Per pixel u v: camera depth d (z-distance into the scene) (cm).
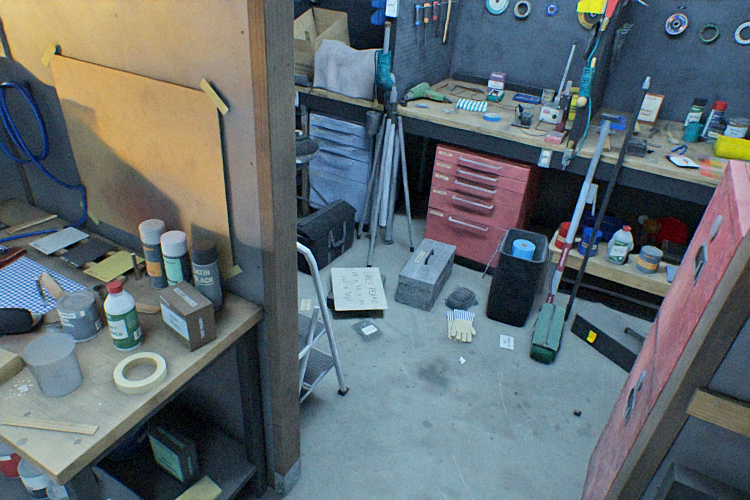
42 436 105.0
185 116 126.3
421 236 363.6
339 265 325.4
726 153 263.9
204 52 115.6
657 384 129.8
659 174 248.1
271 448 181.4
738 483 112.7
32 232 167.5
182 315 122.7
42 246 159.5
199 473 174.9
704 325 105.2
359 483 198.5
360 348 262.4
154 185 144.8
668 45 302.6
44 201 181.5
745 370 101.0
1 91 149.8
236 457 182.1
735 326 97.9
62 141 159.1
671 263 291.4
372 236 312.8
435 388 242.7
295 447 186.0
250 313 142.3
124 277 149.4
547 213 384.8
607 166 258.5
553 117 290.0
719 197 133.8
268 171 121.9
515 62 346.3
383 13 280.2
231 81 115.5
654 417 120.7
